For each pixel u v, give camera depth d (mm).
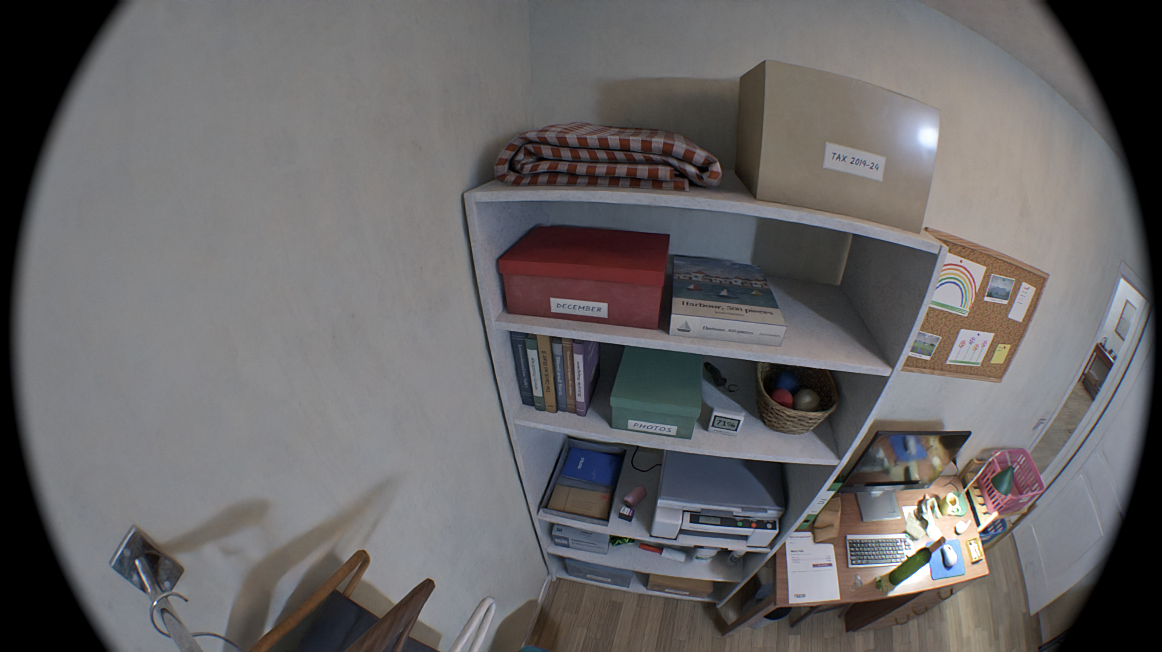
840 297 841
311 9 228
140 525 125
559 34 746
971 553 746
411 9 377
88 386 95
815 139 456
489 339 809
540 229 892
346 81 329
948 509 935
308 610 247
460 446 761
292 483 338
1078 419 1489
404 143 471
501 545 1028
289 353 340
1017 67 293
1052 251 508
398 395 551
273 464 313
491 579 962
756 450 817
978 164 550
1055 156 350
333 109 327
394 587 522
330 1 246
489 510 929
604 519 1224
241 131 220
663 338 709
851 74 597
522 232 867
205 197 203
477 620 274
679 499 1076
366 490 475
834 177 478
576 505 1268
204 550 194
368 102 378
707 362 1079
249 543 258
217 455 238
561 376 896
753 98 526
